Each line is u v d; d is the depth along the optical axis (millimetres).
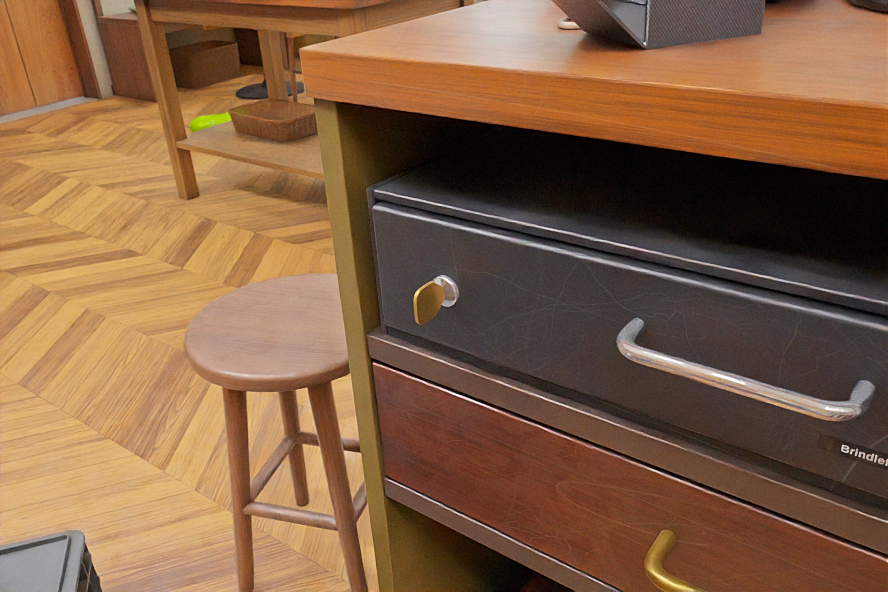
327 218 2632
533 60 367
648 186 437
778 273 336
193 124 3525
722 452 384
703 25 379
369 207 465
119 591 1255
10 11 4065
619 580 458
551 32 430
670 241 370
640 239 374
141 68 4227
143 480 1492
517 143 521
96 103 4333
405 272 462
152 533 1366
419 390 498
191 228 2618
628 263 370
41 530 1388
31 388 1800
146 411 1693
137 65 4238
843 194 410
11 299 2215
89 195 2971
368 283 497
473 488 505
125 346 1946
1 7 4027
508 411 460
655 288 363
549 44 400
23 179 3189
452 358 476
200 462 1530
